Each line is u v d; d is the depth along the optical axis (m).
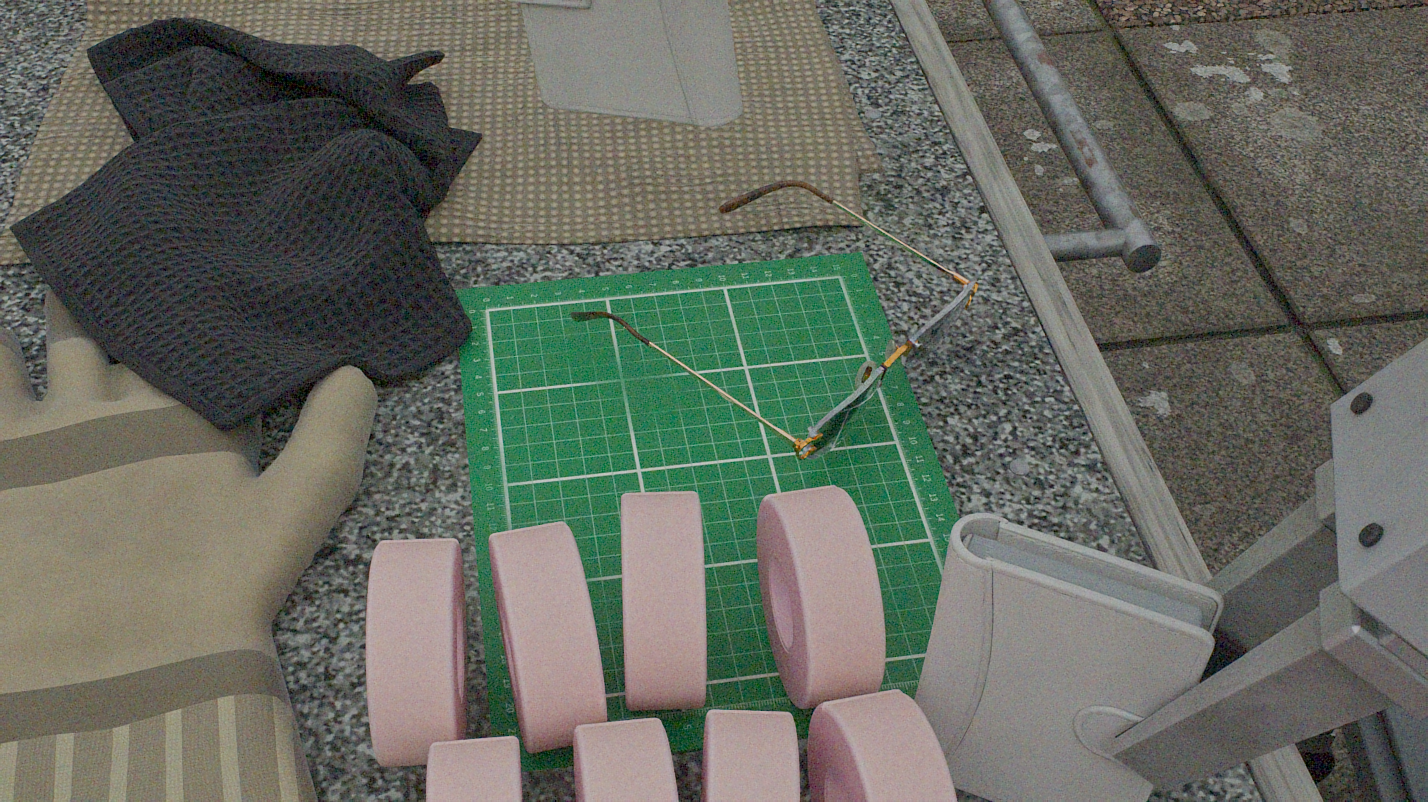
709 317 0.666
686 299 0.674
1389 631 0.382
